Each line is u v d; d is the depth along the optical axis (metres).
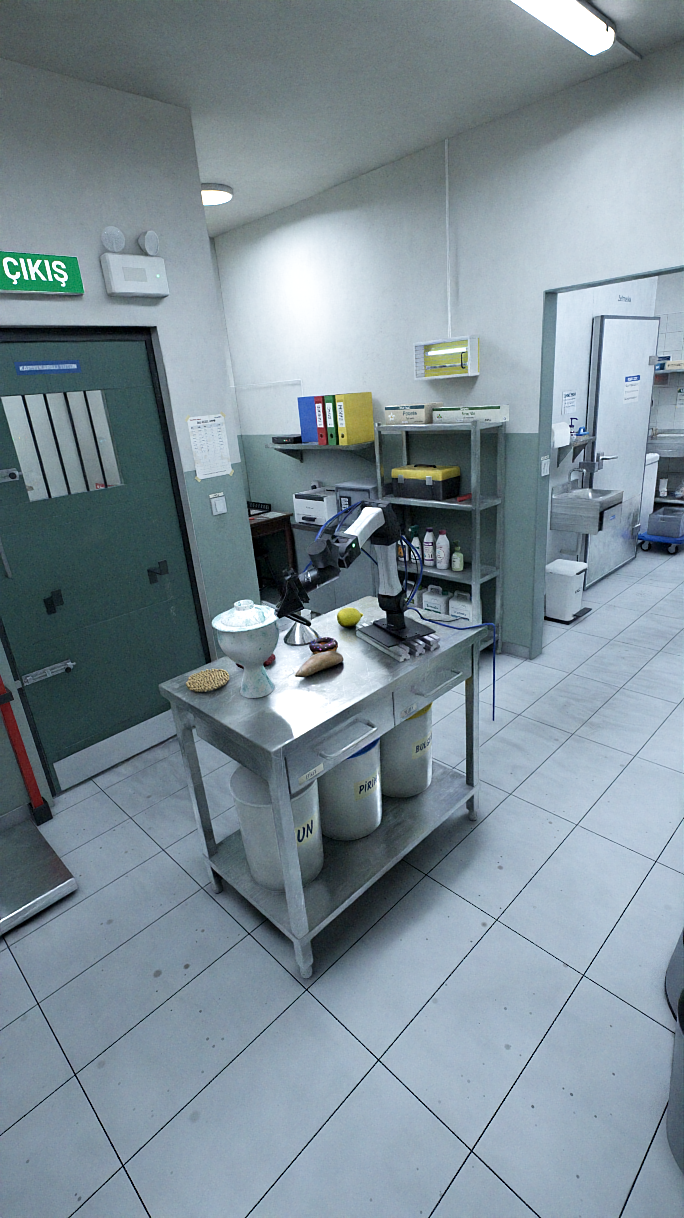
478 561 3.456
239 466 3.095
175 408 2.780
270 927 2.040
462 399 3.524
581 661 3.685
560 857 2.227
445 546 3.697
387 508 1.786
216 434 2.958
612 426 4.537
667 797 2.484
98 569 2.753
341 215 3.723
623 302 4.413
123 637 2.911
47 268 2.254
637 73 2.460
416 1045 1.640
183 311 2.711
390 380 3.856
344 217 3.712
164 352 2.688
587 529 4.126
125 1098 1.574
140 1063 1.655
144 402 2.743
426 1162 1.394
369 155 3.235
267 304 4.444
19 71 2.106
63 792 2.855
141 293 2.497
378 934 1.980
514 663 3.732
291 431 4.704
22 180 2.179
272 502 5.176
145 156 2.460
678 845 2.235
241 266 4.515
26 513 2.487
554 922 1.968
